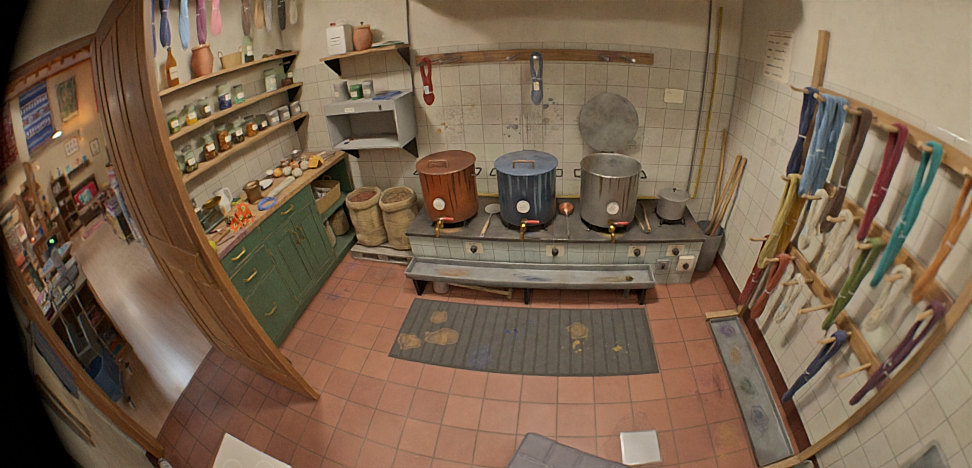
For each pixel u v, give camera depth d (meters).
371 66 2.122
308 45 2.006
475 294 2.197
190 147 1.099
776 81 1.617
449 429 1.274
